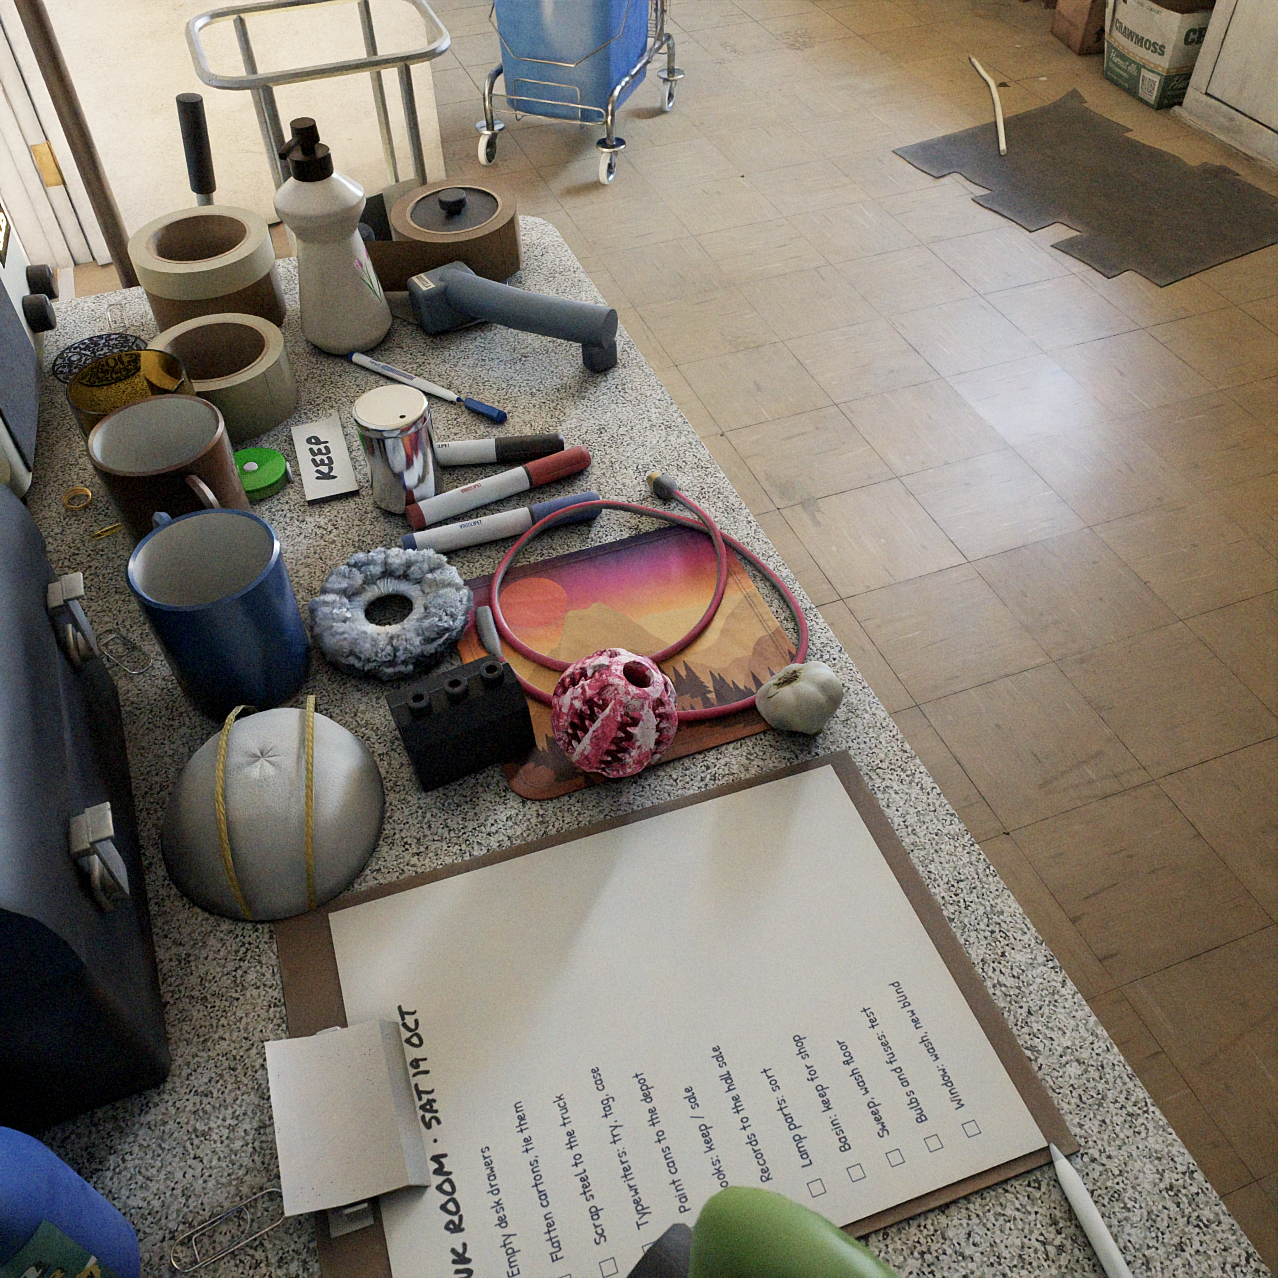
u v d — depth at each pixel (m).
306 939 0.565
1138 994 1.322
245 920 0.576
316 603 0.698
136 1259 0.460
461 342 0.932
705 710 0.654
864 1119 0.501
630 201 2.668
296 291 0.991
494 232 0.941
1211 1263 0.464
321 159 0.822
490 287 0.899
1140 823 1.481
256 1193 0.488
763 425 2.073
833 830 0.602
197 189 1.274
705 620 0.703
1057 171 2.733
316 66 1.297
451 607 0.691
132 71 2.273
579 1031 0.530
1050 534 1.862
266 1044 0.506
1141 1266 0.463
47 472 0.825
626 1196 0.481
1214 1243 0.469
